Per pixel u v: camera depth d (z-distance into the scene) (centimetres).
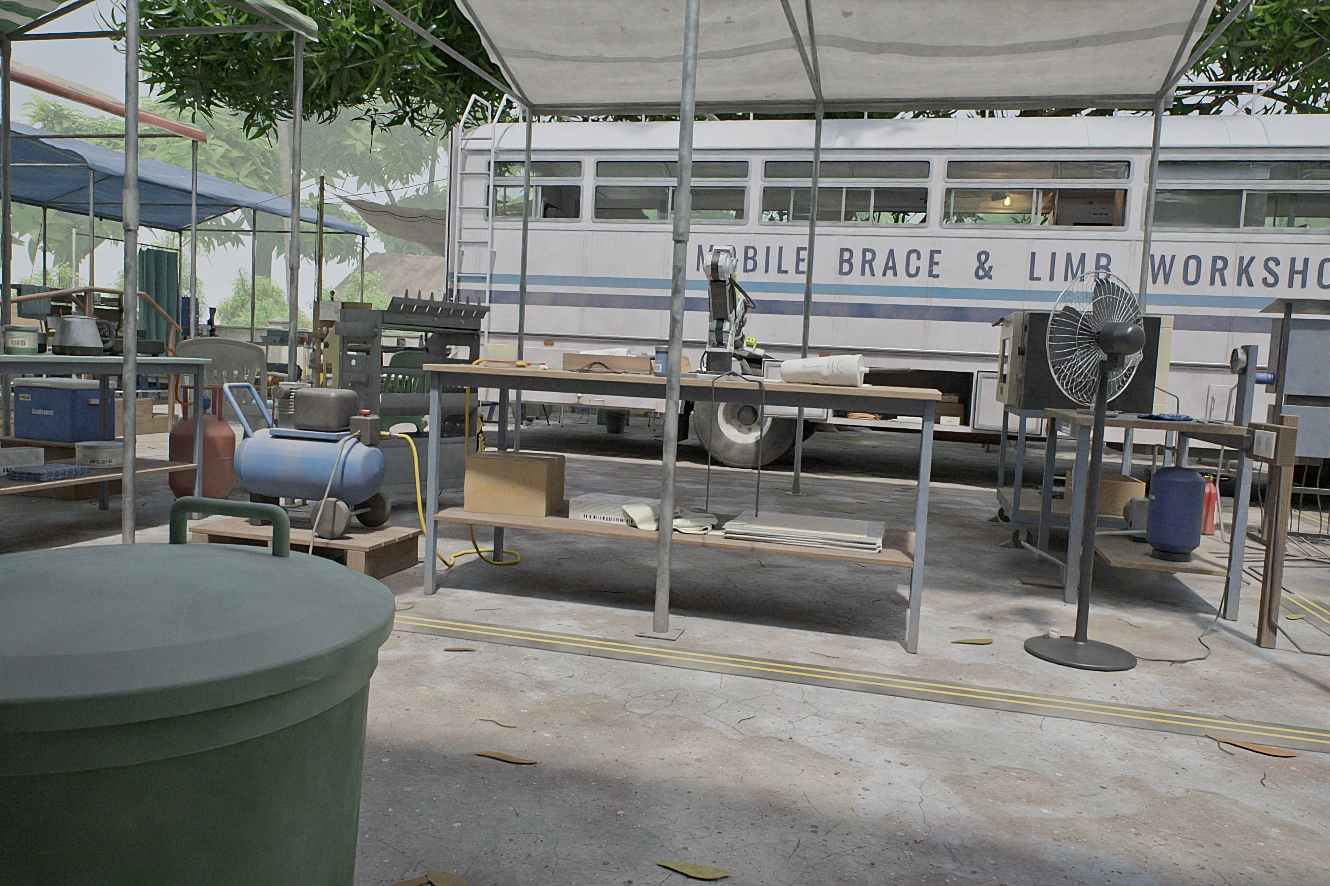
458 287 834.3
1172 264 692.9
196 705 66.6
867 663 283.6
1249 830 188.7
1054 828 185.4
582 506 338.3
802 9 546.2
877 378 811.8
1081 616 300.9
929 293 736.1
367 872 157.6
